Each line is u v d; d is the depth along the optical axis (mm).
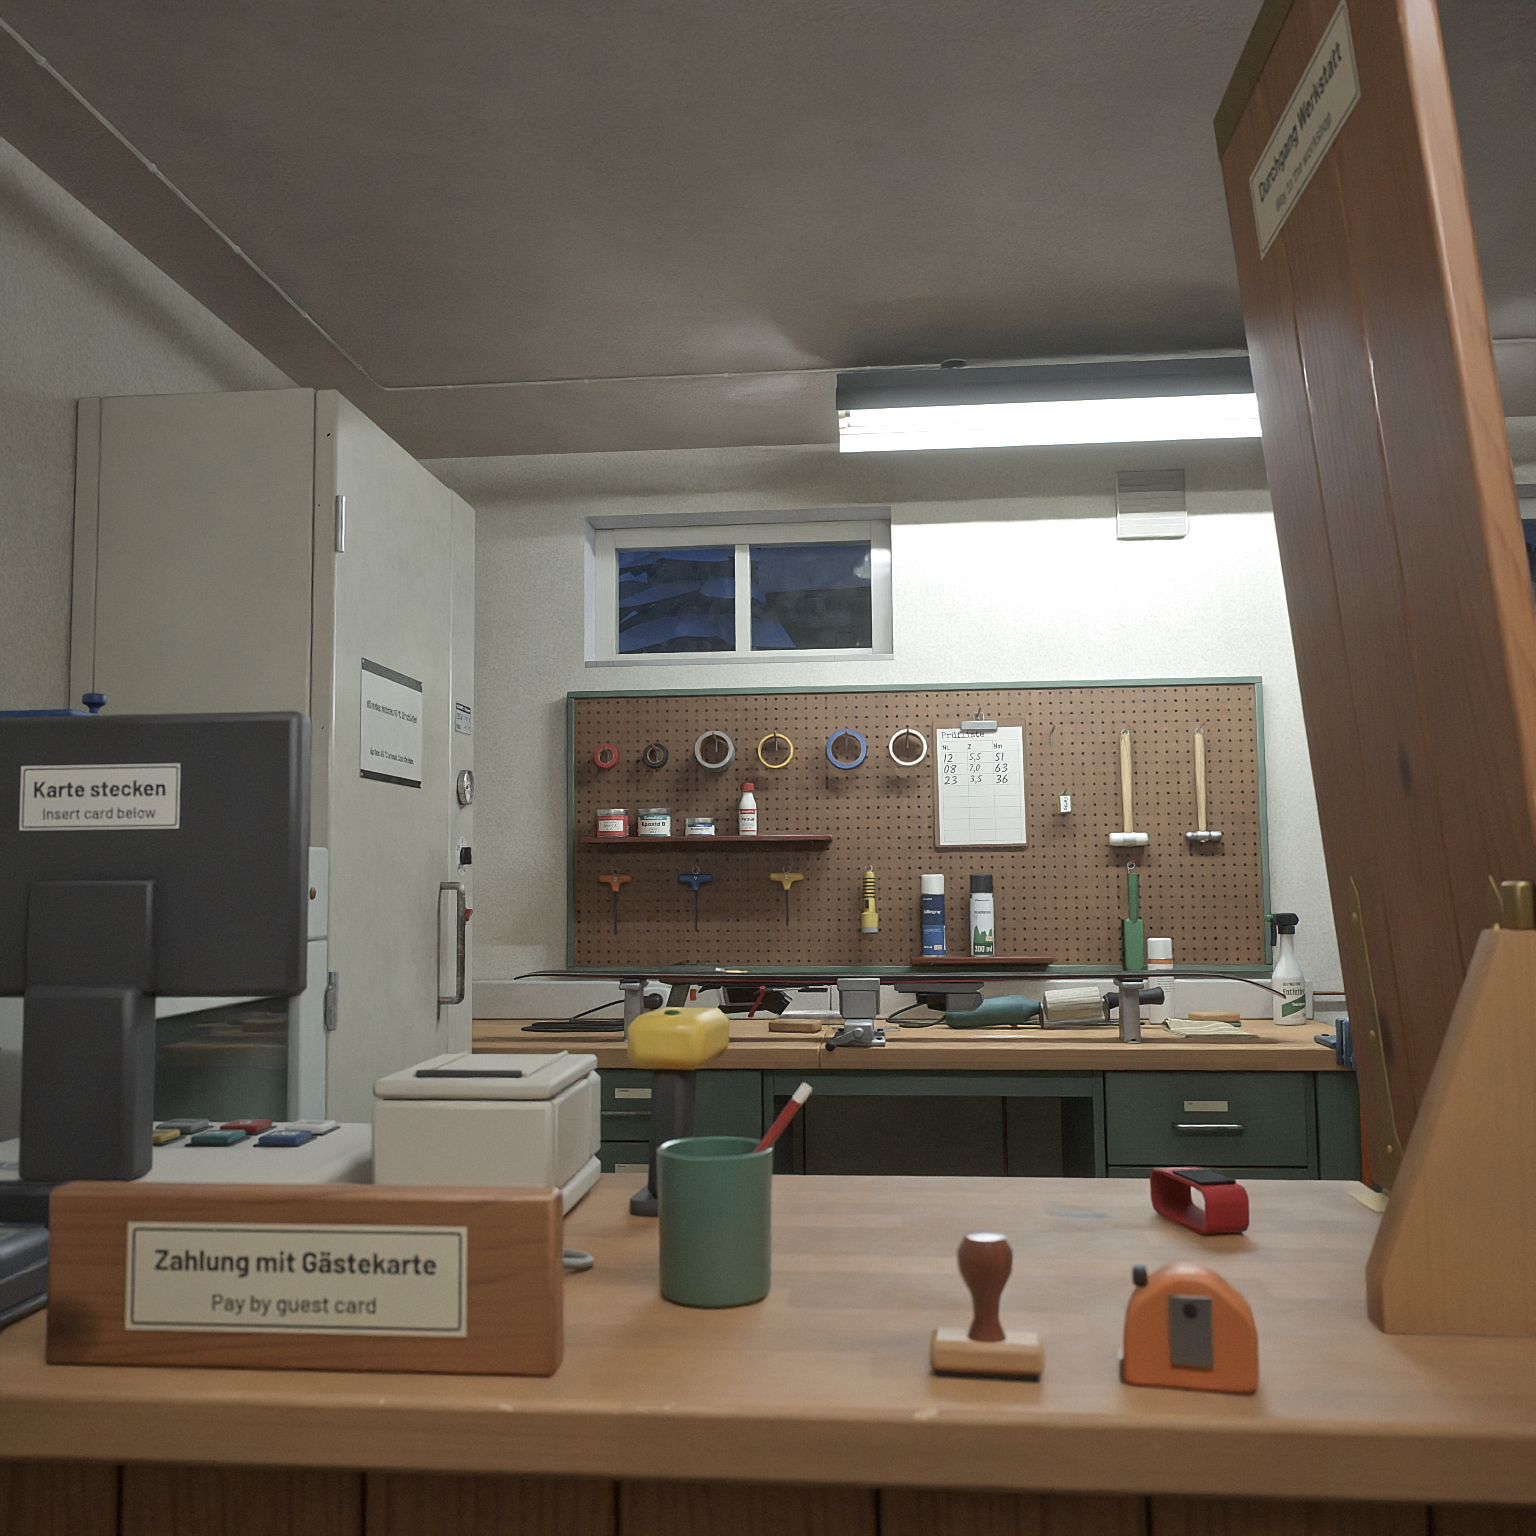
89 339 2315
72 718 1093
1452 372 880
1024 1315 877
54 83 1954
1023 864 3443
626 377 3116
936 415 3063
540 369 3062
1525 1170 835
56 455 2217
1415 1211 840
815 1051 2873
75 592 2239
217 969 1062
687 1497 762
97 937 1061
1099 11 1814
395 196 2285
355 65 1918
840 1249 1038
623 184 2253
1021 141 2133
